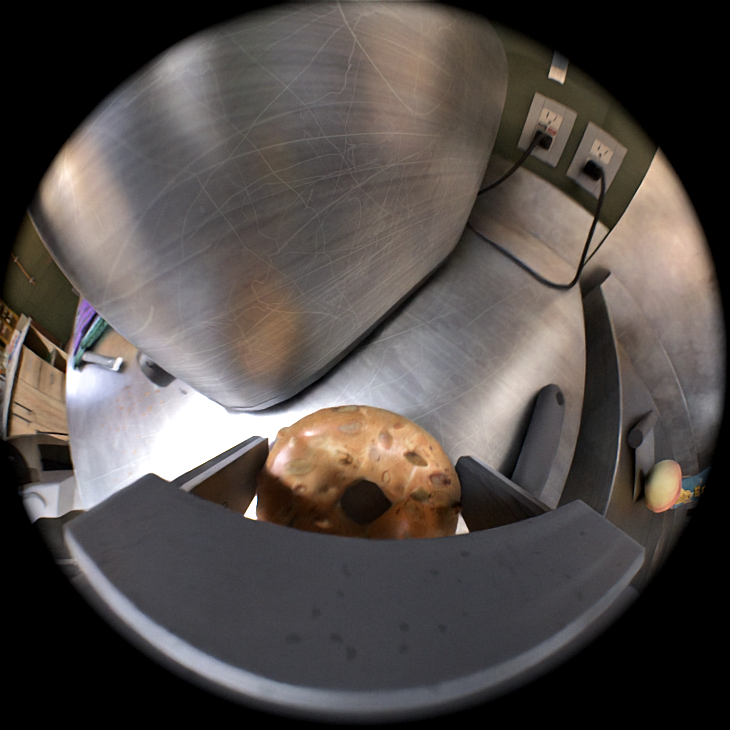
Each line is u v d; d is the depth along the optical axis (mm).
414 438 77
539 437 86
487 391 113
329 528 60
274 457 68
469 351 125
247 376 66
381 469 74
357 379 113
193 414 96
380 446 76
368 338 125
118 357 103
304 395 107
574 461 115
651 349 130
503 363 123
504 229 232
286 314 56
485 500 55
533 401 111
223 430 95
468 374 118
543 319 148
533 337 136
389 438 76
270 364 68
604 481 69
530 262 195
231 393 70
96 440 72
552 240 222
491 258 182
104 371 99
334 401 107
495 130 61
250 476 67
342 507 83
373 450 76
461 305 144
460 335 131
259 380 71
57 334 804
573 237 188
